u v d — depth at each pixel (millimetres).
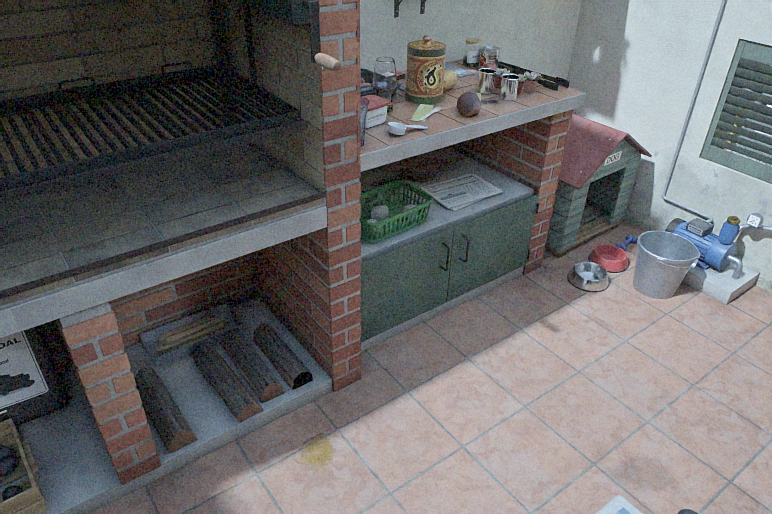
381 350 2320
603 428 2019
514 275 2731
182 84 1889
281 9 1403
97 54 1698
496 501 1779
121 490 1747
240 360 2104
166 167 1821
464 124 2013
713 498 1799
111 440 1628
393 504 1764
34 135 1415
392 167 2523
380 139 1886
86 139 1788
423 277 2302
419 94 2147
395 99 2206
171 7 1759
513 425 2023
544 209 2611
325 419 2028
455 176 2625
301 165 1750
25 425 1900
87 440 1858
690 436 1997
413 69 2110
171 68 1842
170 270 1488
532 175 2521
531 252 2709
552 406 2098
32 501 1604
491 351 2329
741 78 2506
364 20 2293
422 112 2087
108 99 1674
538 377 2215
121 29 1705
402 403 2095
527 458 1911
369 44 2359
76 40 1650
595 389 2170
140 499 1757
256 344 2240
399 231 2200
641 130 2962
